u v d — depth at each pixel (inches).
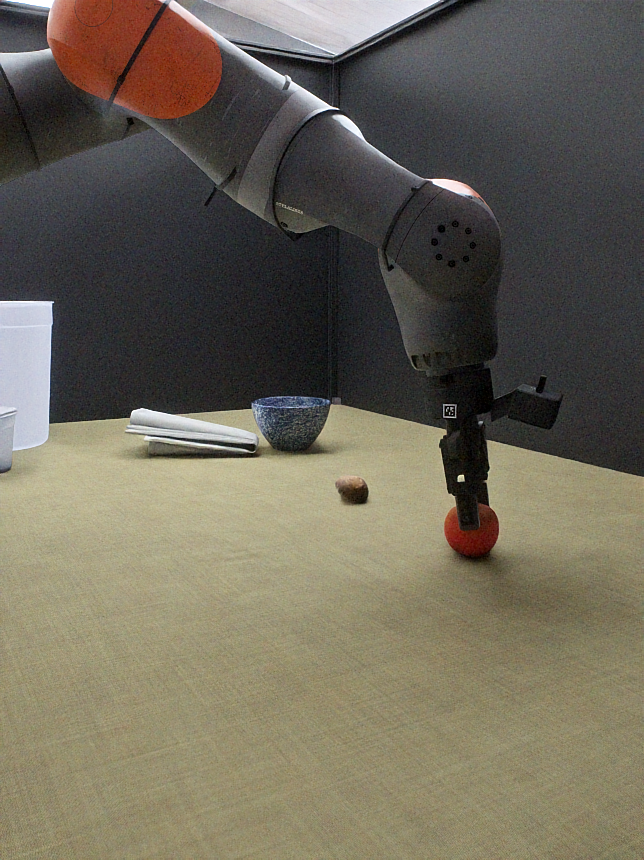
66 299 67.83
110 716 21.04
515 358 58.23
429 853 15.89
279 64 73.98
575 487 46.44
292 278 78.08
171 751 19.43
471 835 16.43
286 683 22.87
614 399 50.54
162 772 18.57
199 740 19.92
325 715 21.13
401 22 65.78
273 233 76.34
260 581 31.03
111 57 28.55
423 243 29.30
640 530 37.93
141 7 28.28
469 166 60.96
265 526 38.42
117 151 68.01
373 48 70.87
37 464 52.25
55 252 66.80
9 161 32.37
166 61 28.74
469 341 31.50
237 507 41.84
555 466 52.15
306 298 79.18
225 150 30.54
